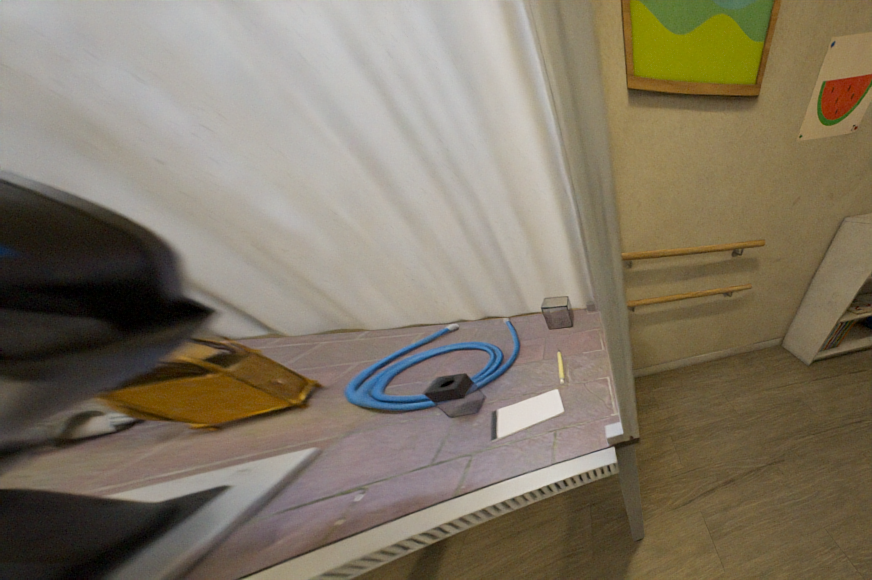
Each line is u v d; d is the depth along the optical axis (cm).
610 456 40.7
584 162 17.1
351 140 53.4
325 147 53.7
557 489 39.6
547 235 70.0
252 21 46.9
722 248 114.9
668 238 110.7
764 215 119.8
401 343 67.1
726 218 114.1
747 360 178.3
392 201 58.4
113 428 47.9
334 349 64.8
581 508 100.0
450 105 53.2
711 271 129.5
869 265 128.6
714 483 107.5
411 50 49.7
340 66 49.3
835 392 152.9
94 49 47.5
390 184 57.5
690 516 97.6
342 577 34.3
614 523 95.8
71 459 45.3
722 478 109.2
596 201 19.2
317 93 50.6
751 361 177.4
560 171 62.8
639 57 76.6
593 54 14.9
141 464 43.9
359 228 59.7
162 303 24.9
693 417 135.9
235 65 48.8
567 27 14.7
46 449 46.1
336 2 47.0
